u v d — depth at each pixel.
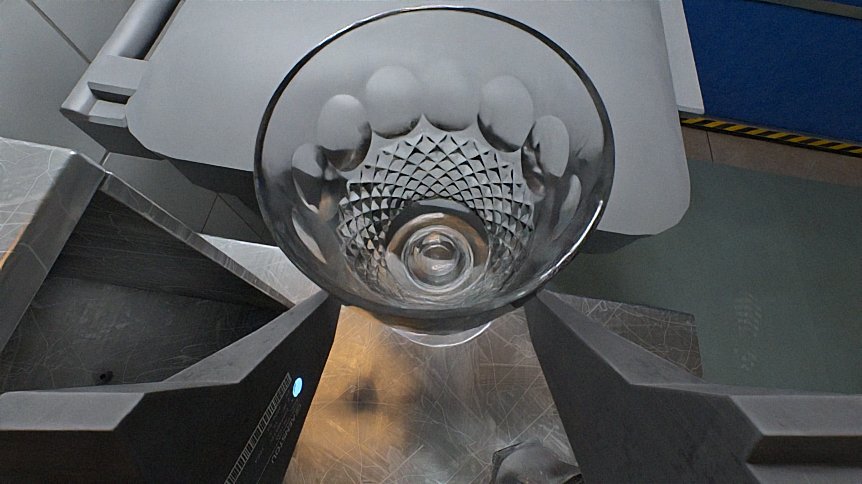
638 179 0.276
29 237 0.075
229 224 0.629
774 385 1.138
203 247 0.136
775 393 0.051
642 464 0.067
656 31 0.349
